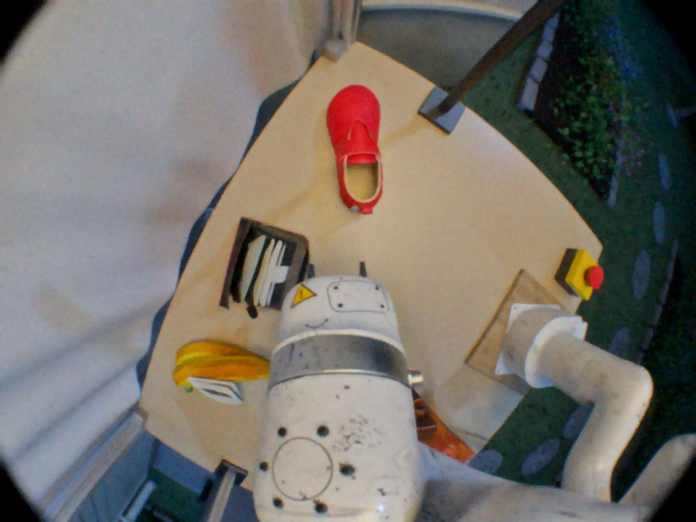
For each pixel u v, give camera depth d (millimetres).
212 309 402
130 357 339
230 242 393
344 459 86
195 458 434
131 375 391
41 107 63
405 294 414
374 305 164
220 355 374
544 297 417
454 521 67
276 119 376
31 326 110
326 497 76
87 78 84
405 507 76
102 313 218
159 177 234
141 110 150
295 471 85
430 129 389
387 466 85
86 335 198
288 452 92
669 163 1242
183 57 155
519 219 411
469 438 442
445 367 432
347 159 334
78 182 131
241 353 385
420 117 386
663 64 1061
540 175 404
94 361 240
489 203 405
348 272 406
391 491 78
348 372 117
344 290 167
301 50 307
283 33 245
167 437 426
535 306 411
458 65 888
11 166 60
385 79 376
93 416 260
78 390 202
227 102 264
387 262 407
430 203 401
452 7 482
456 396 440
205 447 431
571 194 1181
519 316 408
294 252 391
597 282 350
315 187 391
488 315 426
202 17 145
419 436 314
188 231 381
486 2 464
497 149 396
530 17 128
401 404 114
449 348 428
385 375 121
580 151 1071
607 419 177
